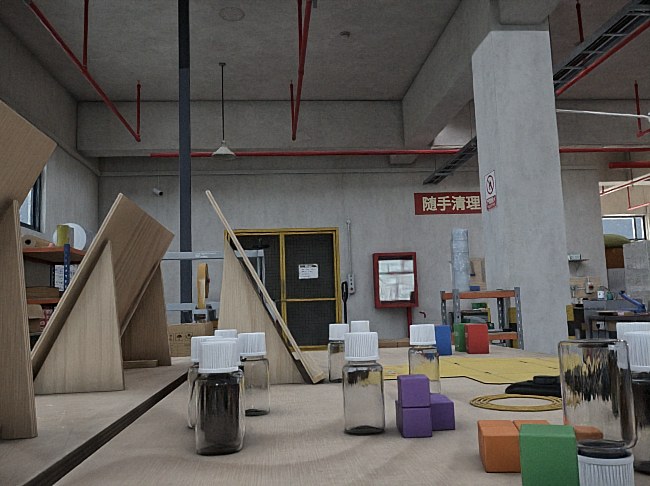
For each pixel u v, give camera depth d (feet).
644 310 21.173
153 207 29.888
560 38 22.112
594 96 28.549
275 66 23.716
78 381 2.753
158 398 2.700
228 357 1.482
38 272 21.842
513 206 15.420
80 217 26.786
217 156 23.153
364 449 1.446
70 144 25.695
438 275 30.777
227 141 27.103
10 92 19.864
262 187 30.500
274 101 27.520
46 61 22.501
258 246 13.674
